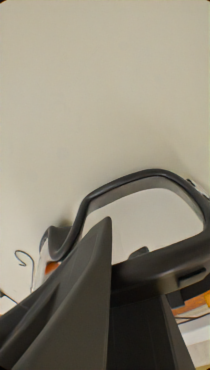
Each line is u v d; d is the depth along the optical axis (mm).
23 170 105
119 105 82
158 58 67
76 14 56
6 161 103
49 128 90
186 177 98
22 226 131
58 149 96
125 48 66
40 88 79
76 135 92
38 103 83
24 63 71
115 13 55
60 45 66
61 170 103
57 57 70
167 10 50
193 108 78
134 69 72
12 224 132
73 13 56
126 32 61
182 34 57
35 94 81
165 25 56
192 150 89
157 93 77
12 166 104
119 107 82
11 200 119
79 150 96
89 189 107
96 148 94
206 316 343
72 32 62
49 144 95
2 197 118
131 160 96
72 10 54
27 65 72
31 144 96
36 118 88
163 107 80
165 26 56
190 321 367
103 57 70
